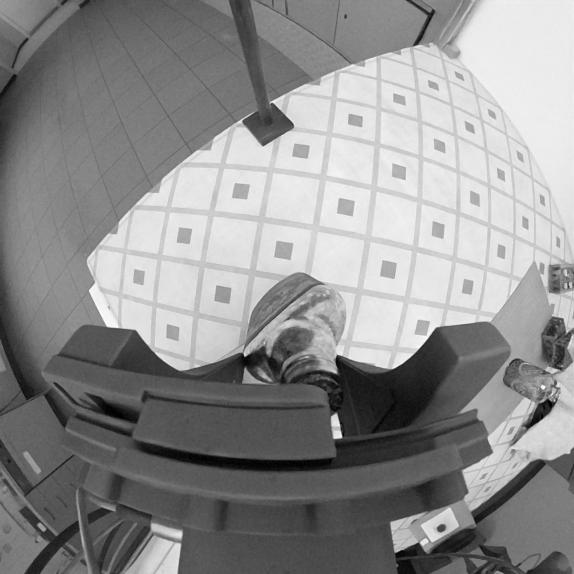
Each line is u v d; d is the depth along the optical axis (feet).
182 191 1.064
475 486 1.052
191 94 3.509
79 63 3.621
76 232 3.811
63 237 3.847
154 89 3.543
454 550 0.679
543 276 0.950
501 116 0.905
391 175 0.999
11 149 3.963
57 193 3.818
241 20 0.376
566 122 0.480
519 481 3.463
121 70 3.558
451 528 0.819
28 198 3.918
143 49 3.493
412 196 0.998
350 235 1.028
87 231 3.787
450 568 2.284
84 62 3.609
